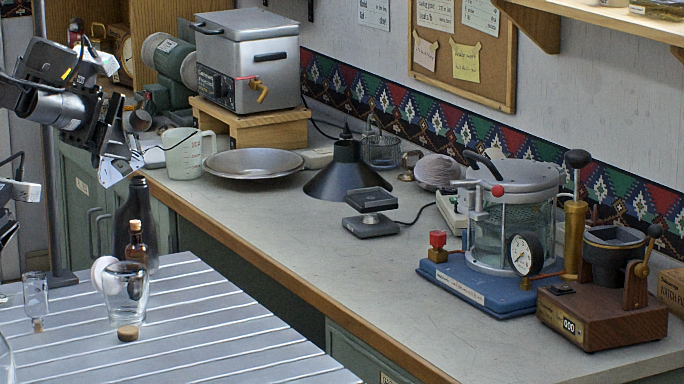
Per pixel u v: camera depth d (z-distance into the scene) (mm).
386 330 2429
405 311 2507
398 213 3005
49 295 2622
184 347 2399
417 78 3325
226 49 3372
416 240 2848
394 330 2429
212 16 3476
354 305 2535
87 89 2310
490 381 2238
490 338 2394
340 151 3115
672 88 2605
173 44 3736
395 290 2599
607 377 2280
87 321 2509
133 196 2649
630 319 2334
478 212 2542
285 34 3377
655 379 2354
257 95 3383
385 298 2564
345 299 2561
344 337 2532
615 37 2721
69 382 2275
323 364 2331
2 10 4904
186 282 2677
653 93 2652
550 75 2914
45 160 2612
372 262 2735
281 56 3376
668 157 2642
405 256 2764
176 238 3211
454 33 3175
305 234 2887
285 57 3381
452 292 2572
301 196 3118
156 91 3733
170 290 2640
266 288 3345
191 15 4087
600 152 2812
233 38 3331
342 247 2814
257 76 3337
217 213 3015
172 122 3704
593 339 2316
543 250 2474
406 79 3399
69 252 3884
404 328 2437
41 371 2315
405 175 3221
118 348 2398
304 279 2658
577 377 2249
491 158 2954
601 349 2330
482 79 3108
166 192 3160
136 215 2656
